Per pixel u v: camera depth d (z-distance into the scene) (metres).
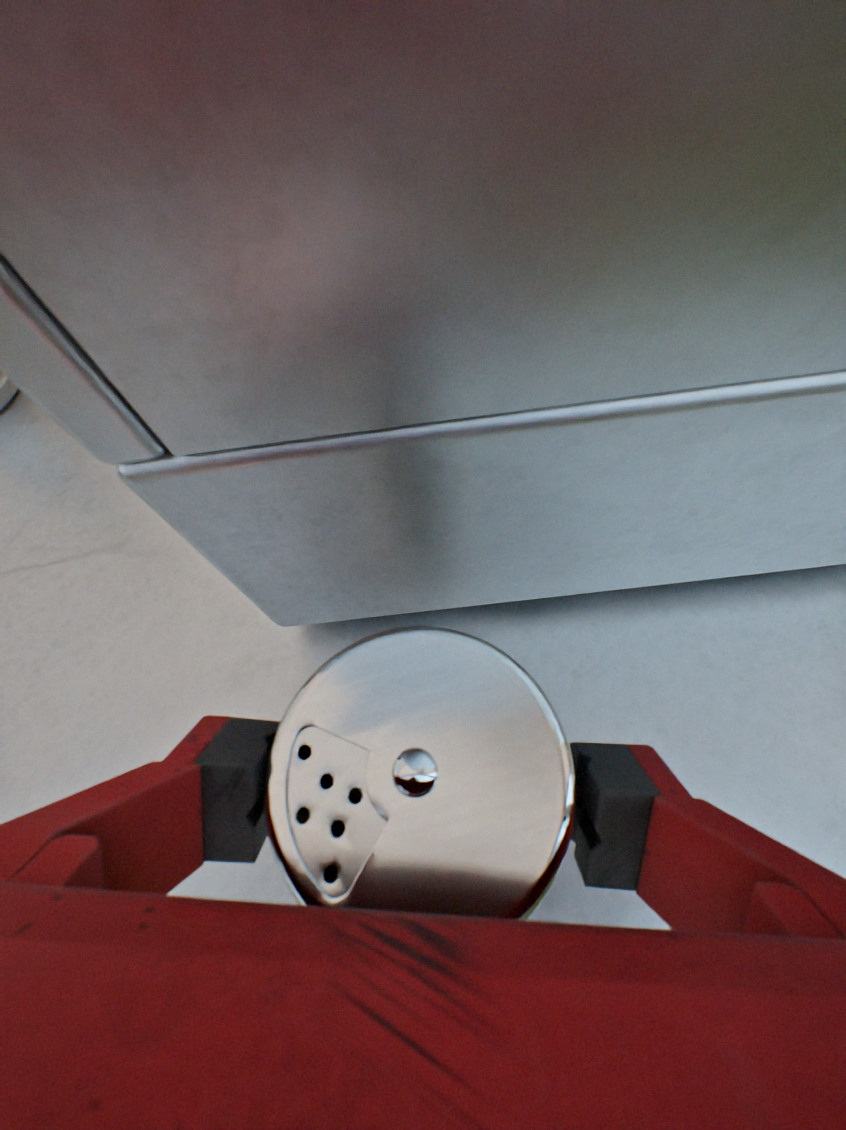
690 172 0.056
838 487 0.119
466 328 0.071
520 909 0.066
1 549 0.220
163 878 0.072
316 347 0.072
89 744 0.176
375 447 0.093
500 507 0.115
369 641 0.086
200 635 0.191
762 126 0.052
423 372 0.078
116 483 0.231
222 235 0.058
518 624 0.181
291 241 0.059
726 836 0.066
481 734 0.077
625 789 0.076
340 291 0.065
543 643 0.177
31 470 0.240
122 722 0.179
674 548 0.142
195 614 0.196
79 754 0.175
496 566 0.143
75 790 0.169
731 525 0.132
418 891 0.069
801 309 0.073
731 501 0.121
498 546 0.132
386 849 0.071
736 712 0.160
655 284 0.068
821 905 0.055
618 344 0.076
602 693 0.167
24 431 0.253
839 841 0.142
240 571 0.133
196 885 0.153
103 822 0.063
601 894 0.142
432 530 0.122
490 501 0.112
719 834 0.066
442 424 0.091
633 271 0.066
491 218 0.058
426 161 0.053
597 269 0.065
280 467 0.096
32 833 0.057
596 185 0.056
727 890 0.065
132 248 0.058
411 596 0.157
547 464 0.102
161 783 0.069
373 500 0.108
